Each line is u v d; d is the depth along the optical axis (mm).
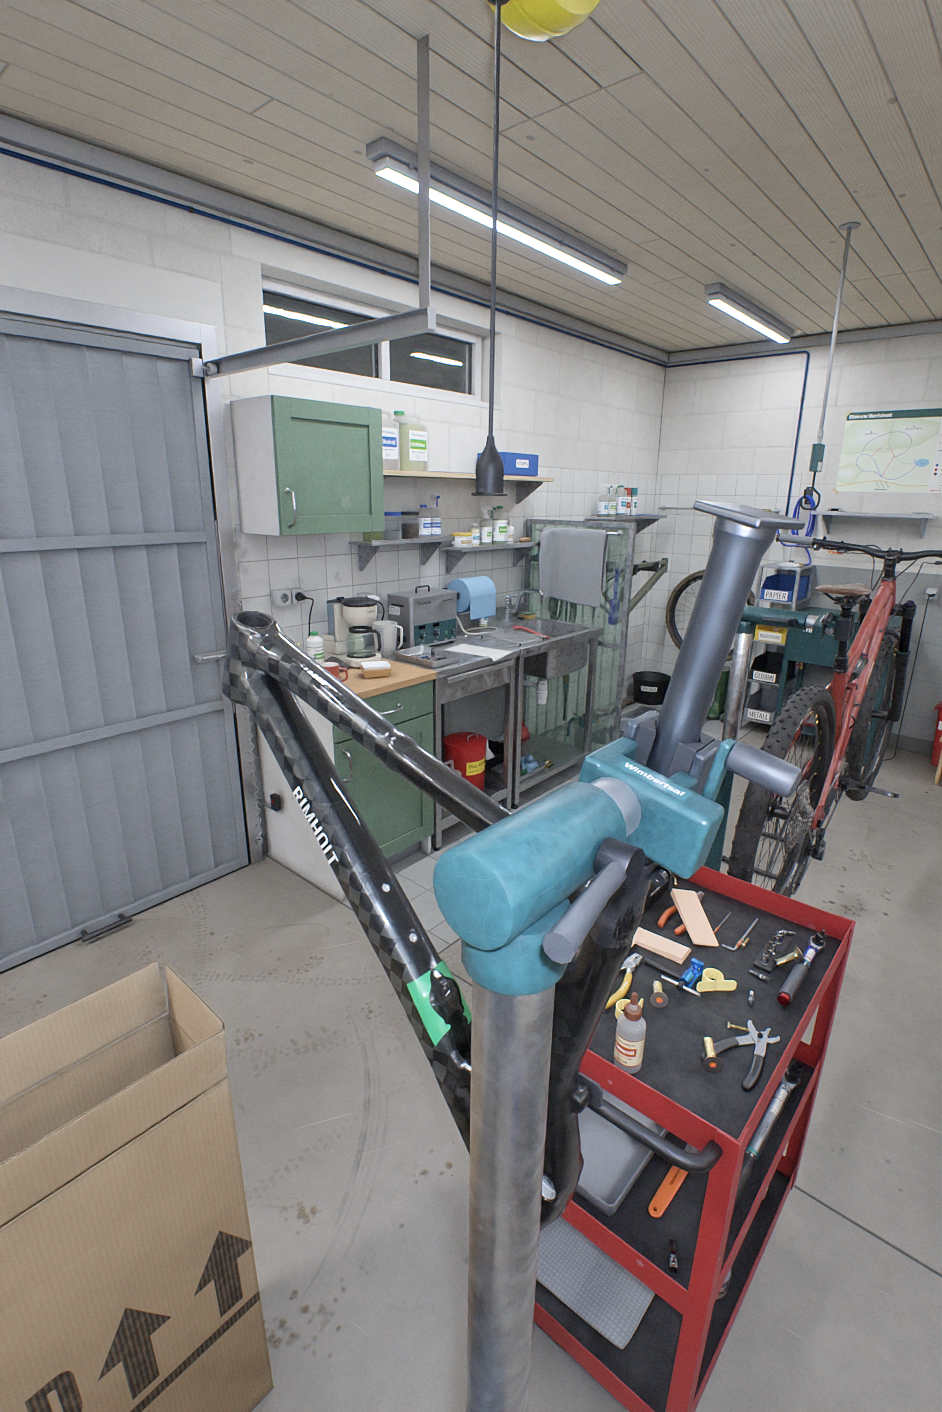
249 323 2539
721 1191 873
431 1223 1526
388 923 745
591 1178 1169
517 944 341
